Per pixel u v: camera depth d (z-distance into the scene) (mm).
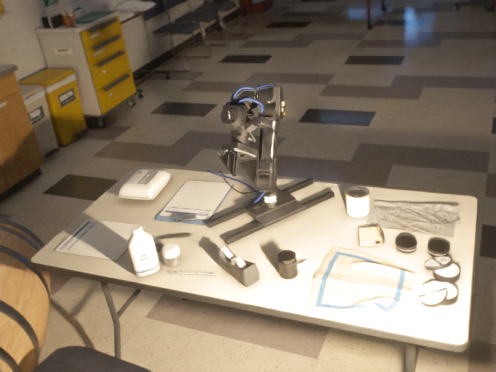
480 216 3138
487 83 4850
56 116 4622
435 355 2316
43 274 2535
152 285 1783
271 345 2479
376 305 1574
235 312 2696
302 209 2053
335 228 1933
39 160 4220
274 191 2007
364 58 5884
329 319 1551
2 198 4024
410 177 3610
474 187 3410
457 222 1872
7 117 3898
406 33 6505
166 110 5254
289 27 7438
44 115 4478
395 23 6951
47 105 4504
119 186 2413
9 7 4529
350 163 3879
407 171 3683
